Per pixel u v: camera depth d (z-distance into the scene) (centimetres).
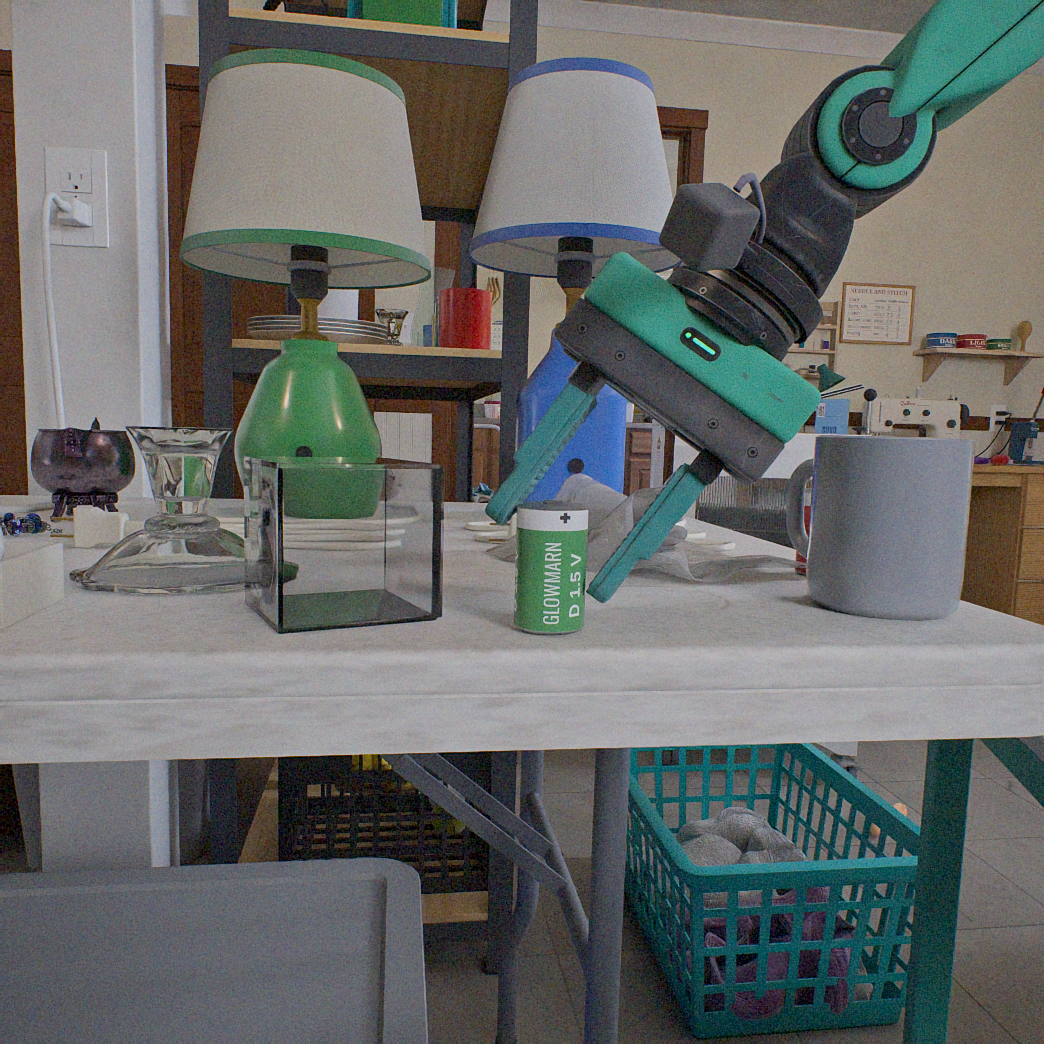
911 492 43.8
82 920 75.3
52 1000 64.9
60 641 36.0
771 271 35.4
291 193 76.5
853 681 39.0
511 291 120.3
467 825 73.4
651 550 38.7
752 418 36.7
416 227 85.1
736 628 42.1
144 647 35.5
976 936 145.8
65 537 62.0
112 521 62.2
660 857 128.3
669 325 37.1
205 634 37.9
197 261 89.9
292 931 74.6
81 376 106.1
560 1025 121.0
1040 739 51.5
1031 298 365.2
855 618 45.3
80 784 111.9
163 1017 63.4
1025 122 355.6
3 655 34.0
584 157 81.8
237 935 73.8
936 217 354.9
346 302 185.7
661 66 331.8
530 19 116.4
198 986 66.9
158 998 65.4
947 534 44.4
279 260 98.4
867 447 44.5
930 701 39.7
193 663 34.7
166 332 117.9
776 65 338.2
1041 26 34.2
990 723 40.3
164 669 34.5
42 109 102.1
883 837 131.7
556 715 37.1
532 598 39.2
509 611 44.6
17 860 161.9
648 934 139.9
